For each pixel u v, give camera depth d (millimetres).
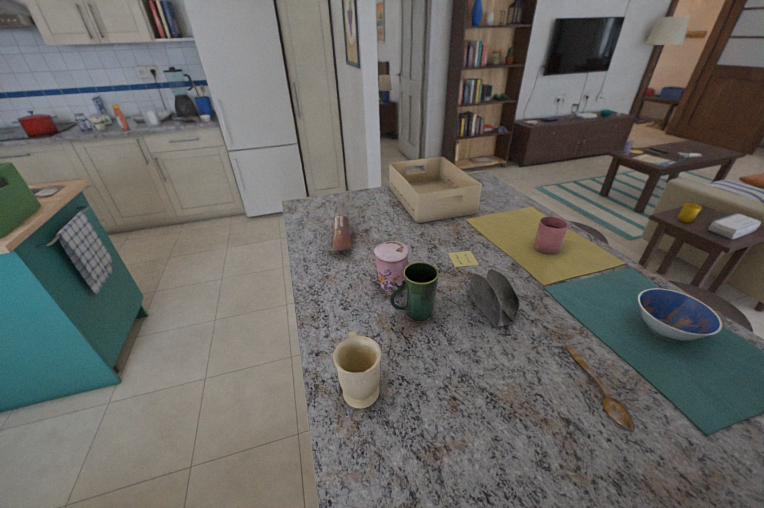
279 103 2739
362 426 604
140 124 2788
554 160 4330
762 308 2010
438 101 3824
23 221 1334
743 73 4273
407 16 3823
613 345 737
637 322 792
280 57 2570
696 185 2217
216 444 1457
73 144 2571
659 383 656
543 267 981
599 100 4442
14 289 1324
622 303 846
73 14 2364
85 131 2628
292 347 1897
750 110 4284
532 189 3642
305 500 1274
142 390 1691
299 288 936
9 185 1300
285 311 2145
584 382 666
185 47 2894
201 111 2903
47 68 2708
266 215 3292
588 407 622
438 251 1073
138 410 1601
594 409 619
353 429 600
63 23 2374
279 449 1433
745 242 1742
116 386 1715
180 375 1760
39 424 1556
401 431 594
